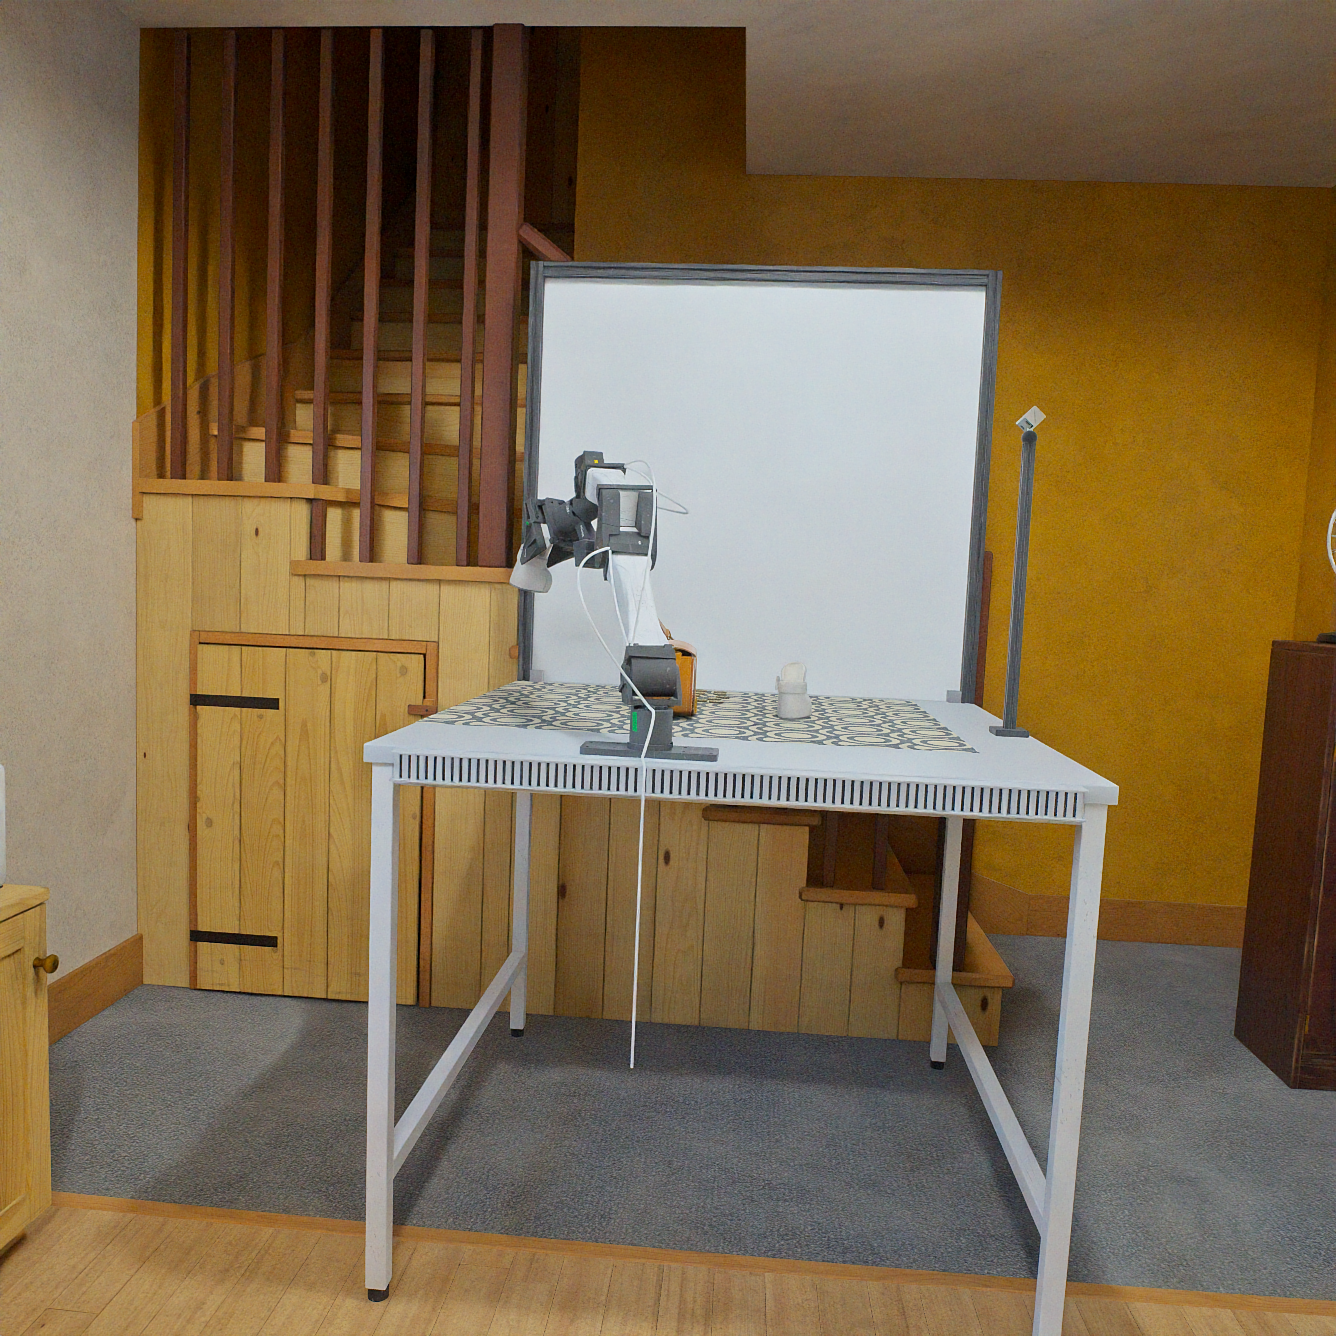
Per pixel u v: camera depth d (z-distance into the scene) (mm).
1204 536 3504
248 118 3283
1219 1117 2402
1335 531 3281
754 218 3527
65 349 2468
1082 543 3536
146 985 2896
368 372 2725
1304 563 3459
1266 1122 2386
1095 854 1527
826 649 2575
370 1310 1664
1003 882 3652
